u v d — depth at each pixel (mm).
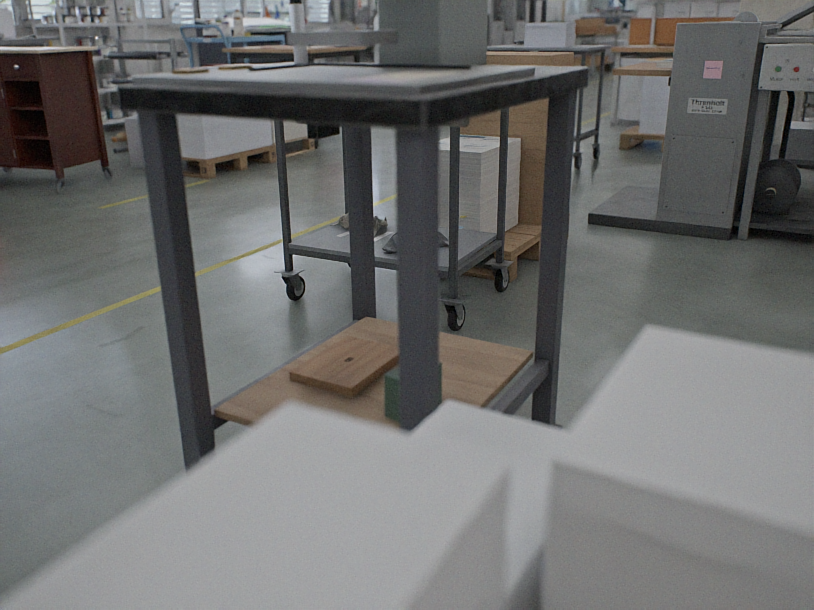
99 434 1949
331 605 482
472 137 3297
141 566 518
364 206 1966
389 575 507
